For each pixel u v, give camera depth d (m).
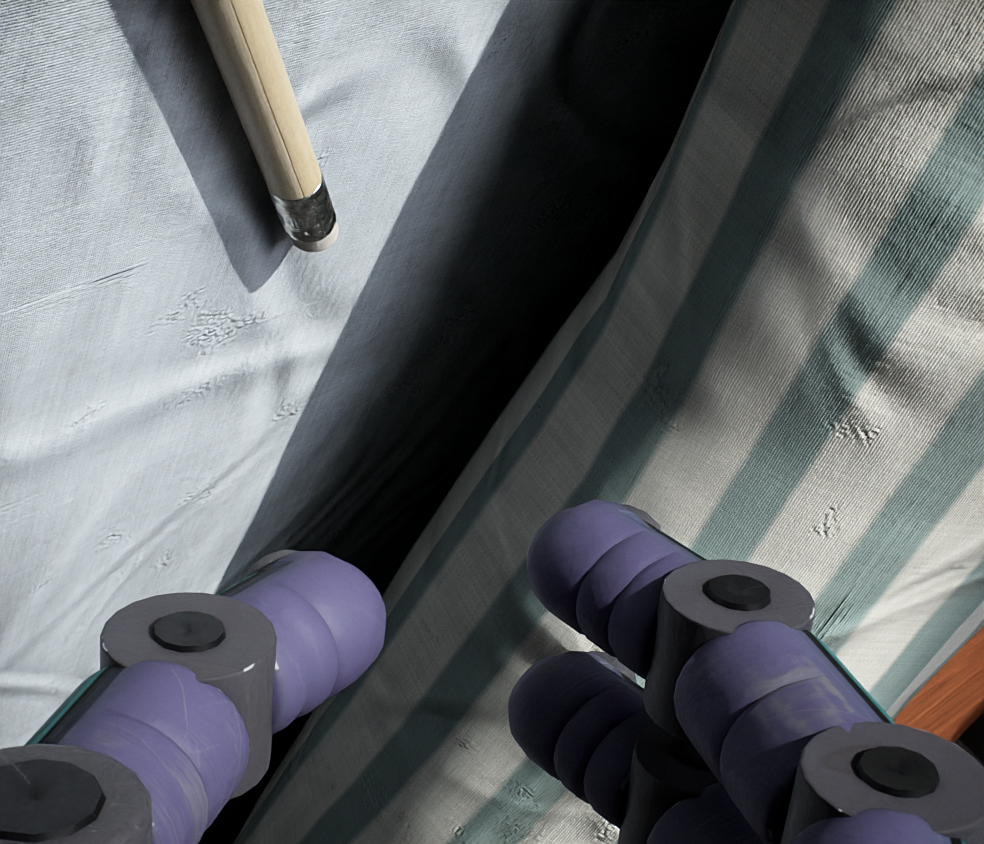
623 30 0.283
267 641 0.134
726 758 0.122
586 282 0.359
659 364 0.277
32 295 0.234
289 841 0.376
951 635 0.303
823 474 0.274
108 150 0.220
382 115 0.256
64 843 0.111
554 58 0.276
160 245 0.245
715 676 0.126
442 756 0.331
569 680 0.148
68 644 0.335
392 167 0.270
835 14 0.231
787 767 0.117
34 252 0.227
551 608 0.142
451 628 0.324
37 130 0.208
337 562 0.146
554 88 0.284
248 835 0.400
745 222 0.254
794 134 0.242
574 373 0.291
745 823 0.131
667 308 0.272
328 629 0.140
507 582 0.311
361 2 0.230
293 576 0.142
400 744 0.340
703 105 0.253
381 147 0.263
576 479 0.295
